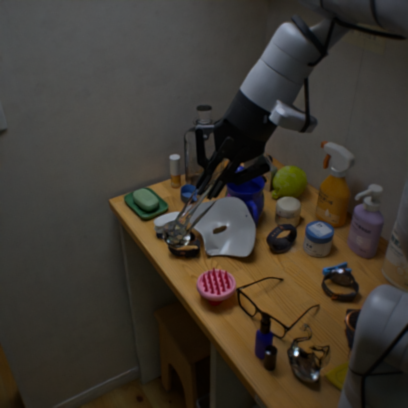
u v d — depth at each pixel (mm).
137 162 1411
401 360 617
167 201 1388
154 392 1878
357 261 1190
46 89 1170
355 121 1217
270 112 696
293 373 952
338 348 996
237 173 786
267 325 927
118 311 1690
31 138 1214
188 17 1259
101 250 1512
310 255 1208
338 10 579
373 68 1119
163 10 1216
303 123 684
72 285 1525
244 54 1405
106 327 1701
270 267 1178
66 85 1189
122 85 1264
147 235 1275
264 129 710
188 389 1614
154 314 1637
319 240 1169
